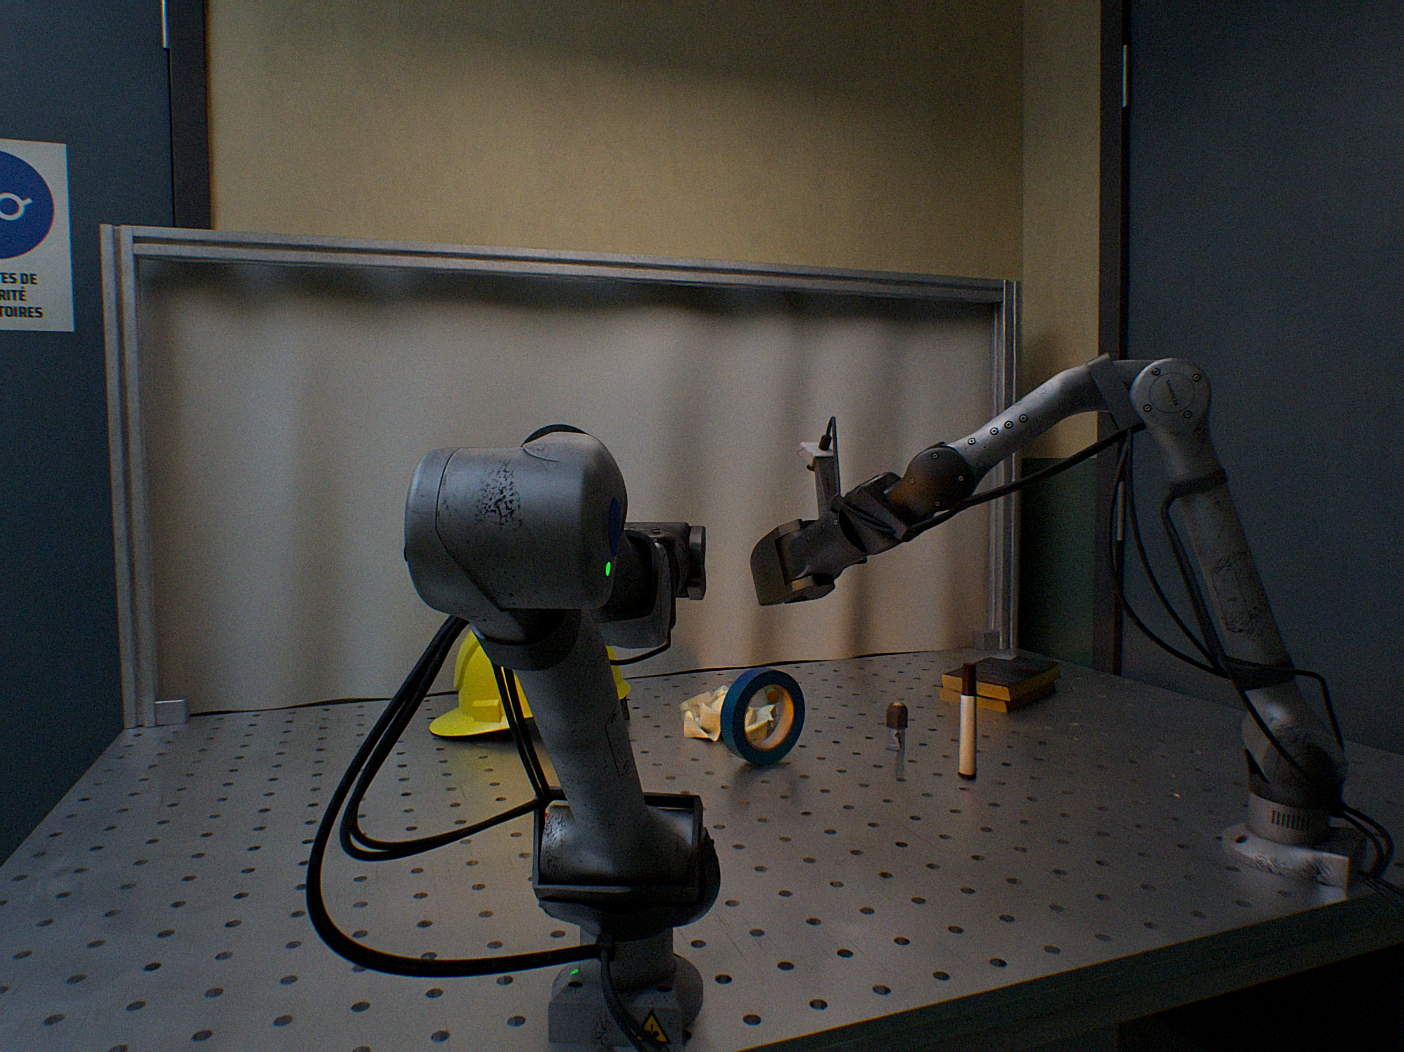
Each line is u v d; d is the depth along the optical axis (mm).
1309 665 1373
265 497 1395
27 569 1359
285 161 1444
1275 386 1410
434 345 1462
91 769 1128
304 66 1445
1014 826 926
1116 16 1647
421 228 1522
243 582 1394
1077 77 1779
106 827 945
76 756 1396
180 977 665
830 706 1392
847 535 989
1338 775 782
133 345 1275
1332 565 1336
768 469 1664
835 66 1767
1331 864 785
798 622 1711
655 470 1584
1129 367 875
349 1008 626
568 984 612
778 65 1725
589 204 1617
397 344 1451
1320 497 1349
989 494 899
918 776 1079
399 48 1492
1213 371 1512
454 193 1537
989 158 1902
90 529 1385
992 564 1802
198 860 865
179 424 1346
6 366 1335
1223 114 1474
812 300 1680
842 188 1787
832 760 1142
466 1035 596
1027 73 1908
